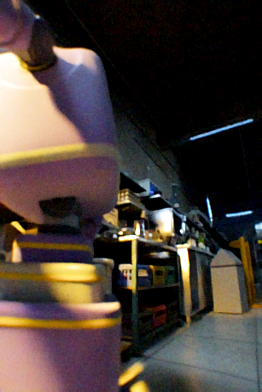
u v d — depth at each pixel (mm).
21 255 454
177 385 871
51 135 436
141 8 2172
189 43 2530
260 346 1306
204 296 2604
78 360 328
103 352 341
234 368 1016
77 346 335
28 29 419
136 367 1057
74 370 321
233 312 2396
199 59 2737
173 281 2029
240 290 2462
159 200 2810
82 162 439
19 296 388
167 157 4530
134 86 3213
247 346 1314
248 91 3220
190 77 3025
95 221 873
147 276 1587
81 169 446
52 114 456
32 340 331
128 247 1856
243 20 2275
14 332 333
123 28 2367
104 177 486
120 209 2198
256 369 1004
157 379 926
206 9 2178
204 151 4961
